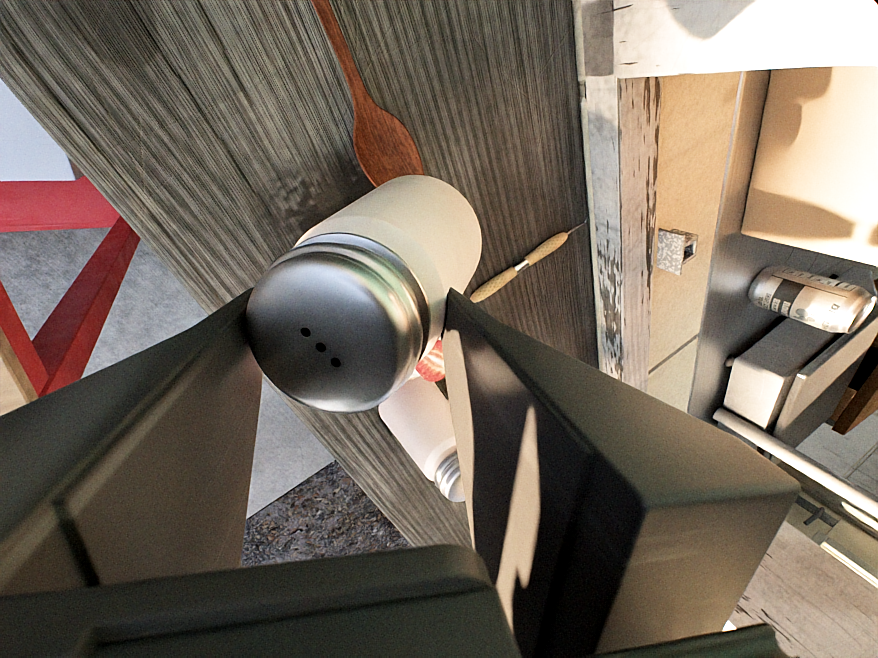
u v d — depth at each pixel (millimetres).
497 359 71
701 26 213
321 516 1734
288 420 1418
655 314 500
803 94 376
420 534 479
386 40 222
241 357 83
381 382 82
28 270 891
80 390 52
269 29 196
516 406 64
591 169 336
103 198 781
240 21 190
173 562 55
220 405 72
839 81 349
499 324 82
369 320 76
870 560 1576
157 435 51
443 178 278
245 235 235
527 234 339
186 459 59
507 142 289
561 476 52
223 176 216
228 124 206
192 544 61
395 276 80
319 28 206
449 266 108
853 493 591
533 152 303
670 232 358
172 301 1061
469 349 85
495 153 288
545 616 58
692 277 502
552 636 58
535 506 59
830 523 1702
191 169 208
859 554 1601
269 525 1612
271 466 1477
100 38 171
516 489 65
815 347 633
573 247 373
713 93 366
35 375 297
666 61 238
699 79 349
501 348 71
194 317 1106
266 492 1524
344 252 78
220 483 72
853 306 497
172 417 55
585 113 311
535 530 59
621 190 323
